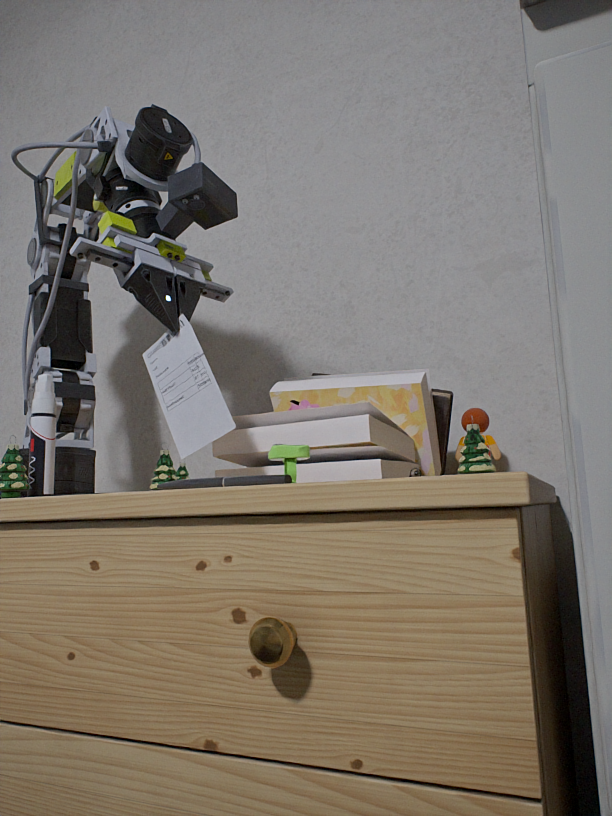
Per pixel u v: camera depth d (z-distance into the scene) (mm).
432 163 928
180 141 655
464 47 932
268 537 475
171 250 657
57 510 552
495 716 393
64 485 825
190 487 558
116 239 622
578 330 241
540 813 376
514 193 872
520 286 851
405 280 921
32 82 1329
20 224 1285
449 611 413
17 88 1347
